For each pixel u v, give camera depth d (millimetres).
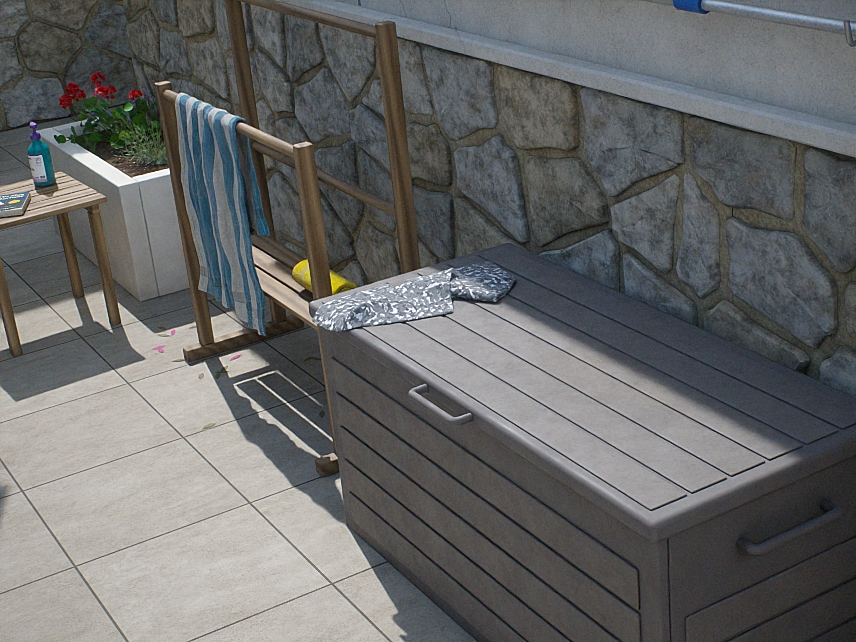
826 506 2329
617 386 2562
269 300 4405
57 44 7231
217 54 4775
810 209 2479
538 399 2544
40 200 4492
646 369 2616
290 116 4397
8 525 3478
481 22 3313
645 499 2190
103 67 7401
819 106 2437
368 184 4030
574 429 2425
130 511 3485
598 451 2346
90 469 3711
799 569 2355
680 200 2813
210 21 4732
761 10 2418
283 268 3973
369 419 3008
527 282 3072
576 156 3088
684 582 2223
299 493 3489
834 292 2496
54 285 5039
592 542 2326
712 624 2281
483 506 2644
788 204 2543
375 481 3090
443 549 2861
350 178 4103
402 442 2890
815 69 2421
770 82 2526
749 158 2589
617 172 2948
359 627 2944
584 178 3063
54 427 3965
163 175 4710
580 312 2892
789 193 2533
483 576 2731
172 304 4758
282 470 3607
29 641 3010
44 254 5367
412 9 3581
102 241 4521
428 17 3522
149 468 3685
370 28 3324
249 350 4337
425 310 2967
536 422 2462
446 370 2694
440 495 2800
